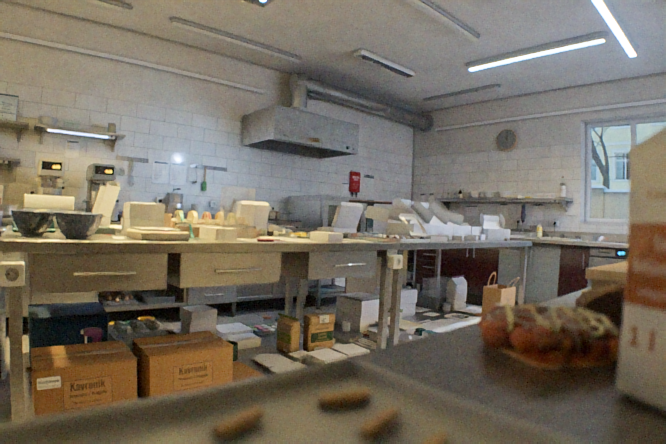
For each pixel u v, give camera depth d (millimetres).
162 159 4107
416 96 5760
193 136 4318
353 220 2795
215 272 1576
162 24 3716
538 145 5089
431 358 317
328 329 2326
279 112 4194
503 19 3314
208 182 4446
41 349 1374
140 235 1379
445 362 308
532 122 5157
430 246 2412
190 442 172
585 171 4776
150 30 3843
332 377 259
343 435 189
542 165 5038
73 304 1958
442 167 6252
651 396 212
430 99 5753
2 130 3145
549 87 4871
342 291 4927
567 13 3061
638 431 189
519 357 315
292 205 4981
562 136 4843
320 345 2295
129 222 1640
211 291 3782
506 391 250
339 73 5010
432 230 3049
